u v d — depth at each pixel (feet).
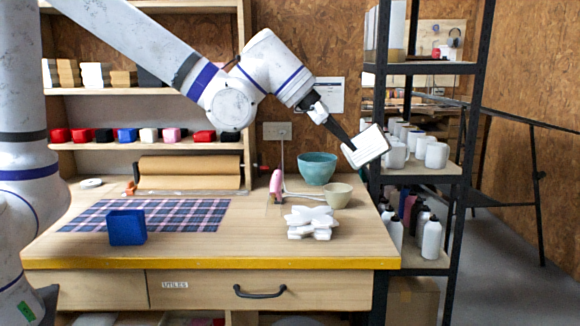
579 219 7.670
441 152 4.885
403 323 5.658
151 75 4.380
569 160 7.946
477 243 9.336
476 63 4.350
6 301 2.435
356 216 3.889
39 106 2.774
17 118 2.660
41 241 3.406
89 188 4.766
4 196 2.613
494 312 6.827
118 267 3.135
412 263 5.276
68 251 3.225
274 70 2.713
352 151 2.957
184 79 2.294
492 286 7.594
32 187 2.792
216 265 3.117
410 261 5.328
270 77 2.744
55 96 4.885
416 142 5.455
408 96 7.365
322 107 2.758
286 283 3.272
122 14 2.168
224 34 4.822
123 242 3.293
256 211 4.032
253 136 4.918
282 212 4.001
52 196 2.960
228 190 4.521
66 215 3.965
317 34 4.806
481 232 9.917
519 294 7.338
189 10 4.393
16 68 2.576
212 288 3.297
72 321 4.518
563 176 8.125
